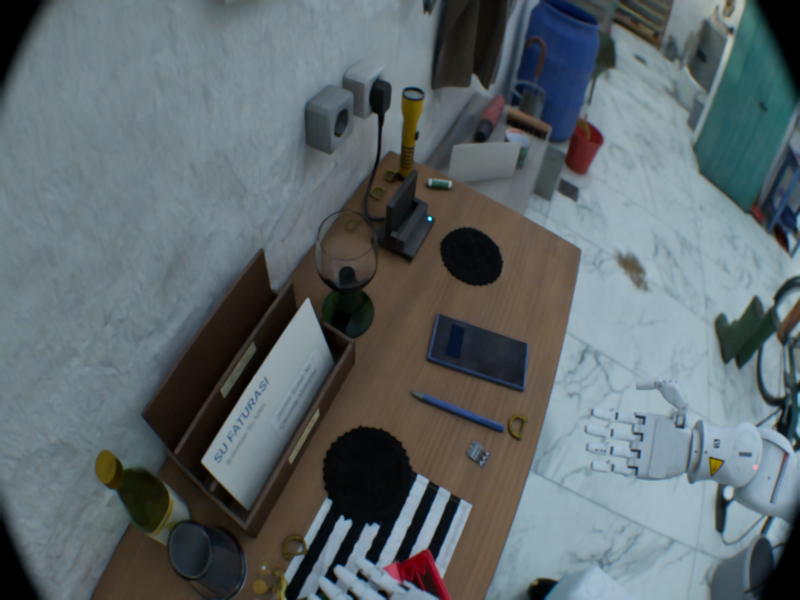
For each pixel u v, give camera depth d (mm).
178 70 310
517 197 1121
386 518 480
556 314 679
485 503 503
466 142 1239
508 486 517
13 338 209
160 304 405
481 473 525
